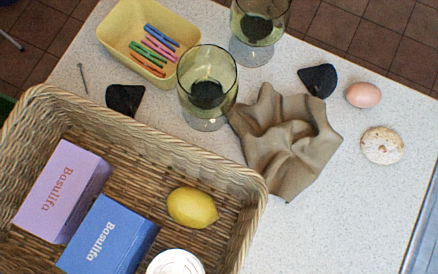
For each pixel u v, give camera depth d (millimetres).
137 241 445
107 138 612
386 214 598
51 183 519
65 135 615
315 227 591
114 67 657
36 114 539
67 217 508
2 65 1642
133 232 416
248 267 574
